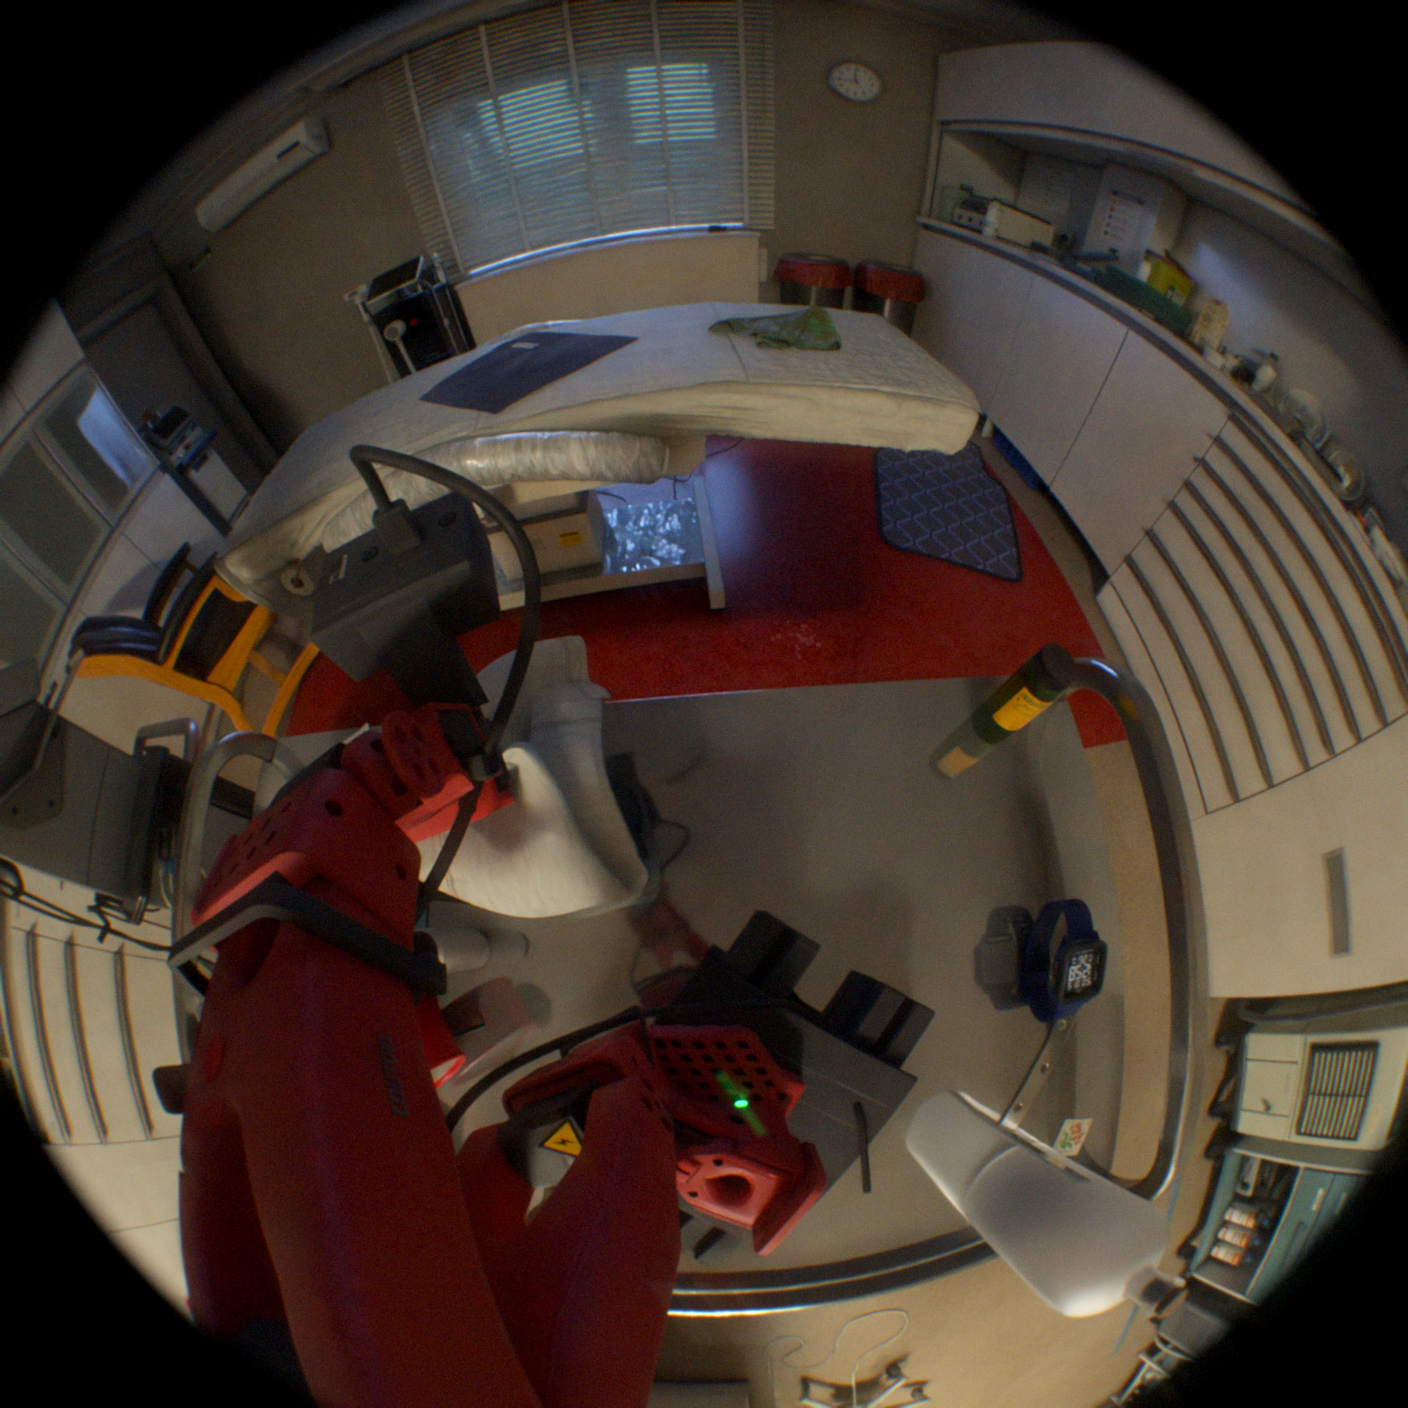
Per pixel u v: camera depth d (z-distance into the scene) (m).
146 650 0.551
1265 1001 0.592
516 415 0.603
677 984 0.259
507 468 0.584
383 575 0.119
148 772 0.254
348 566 0.121
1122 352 0.705
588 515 1.072
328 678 1.259
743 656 1.205
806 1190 0.113
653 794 0.309
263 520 0.600
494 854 0.215
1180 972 0.159
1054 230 0.843
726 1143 0.135
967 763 0.308
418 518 0.129
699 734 0.325
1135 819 0.961
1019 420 1.369
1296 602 0.436
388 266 1.091
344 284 1.052
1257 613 0.580
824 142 0.840
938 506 1.437
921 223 1.225
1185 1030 0.138
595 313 1.667
